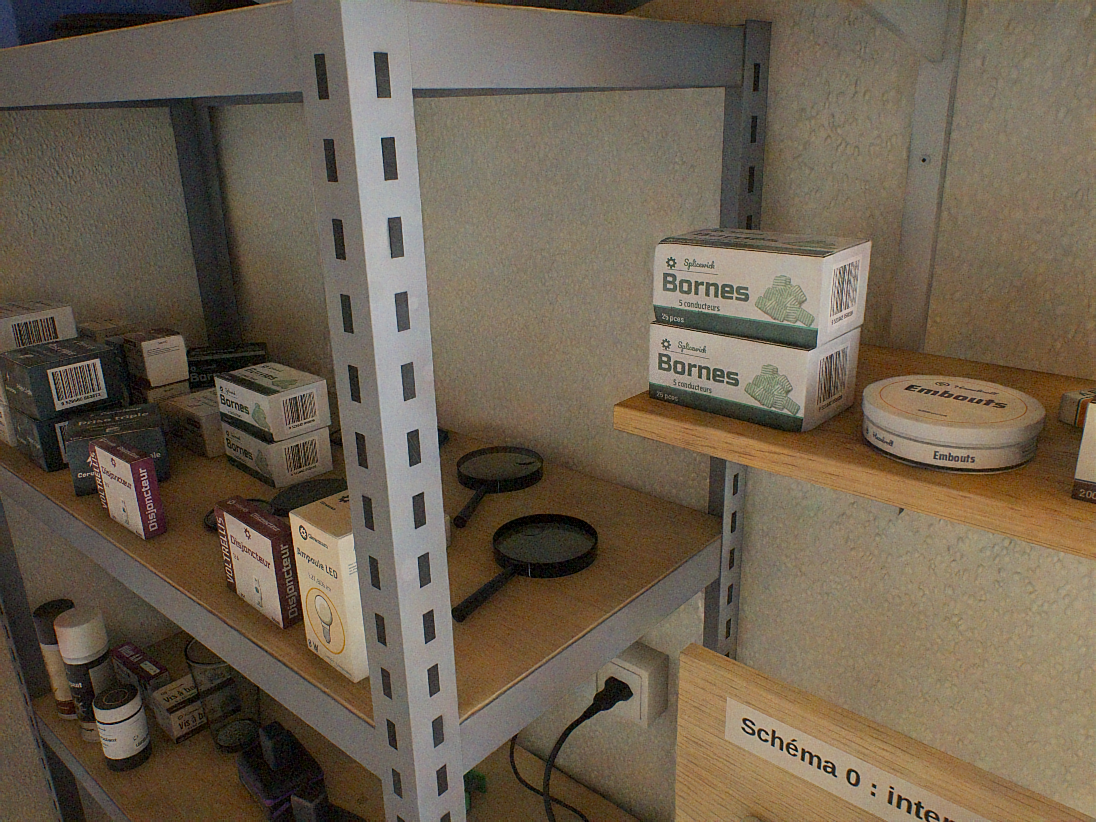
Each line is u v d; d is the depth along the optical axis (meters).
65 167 1.173
